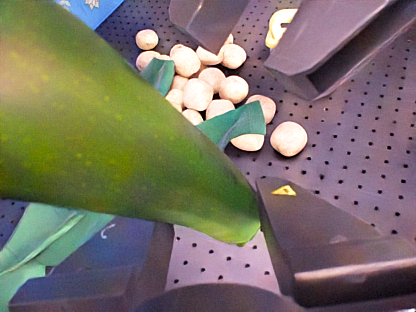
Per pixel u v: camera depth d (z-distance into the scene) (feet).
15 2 0.196
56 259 1.508
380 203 1.371
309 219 0.403
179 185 0.363
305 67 0.331
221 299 0.221
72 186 0.265
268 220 0.430
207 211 0.439
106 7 2.814
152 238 0.415
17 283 1.475
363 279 0.281
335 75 0.386
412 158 1.463
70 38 0.227
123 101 0.269
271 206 0.449
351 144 1.573
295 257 0.301
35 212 1.667
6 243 1.578
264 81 1.952
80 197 0.283
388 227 1.306
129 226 0.453
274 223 0.405
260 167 1.599
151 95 0.318
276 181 0.528
